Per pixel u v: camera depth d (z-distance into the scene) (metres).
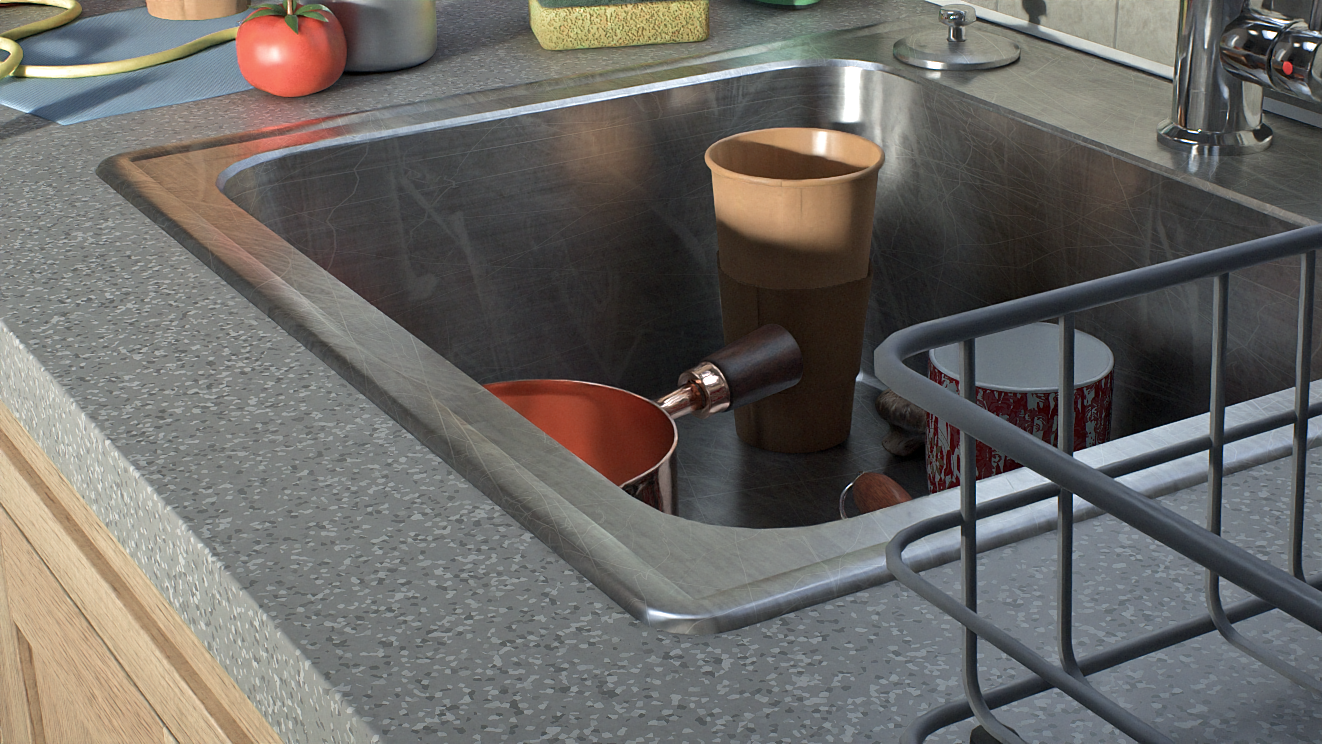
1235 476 0.726
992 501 0.542
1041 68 1.178
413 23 1.193
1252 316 0.984
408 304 1.121
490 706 0.602
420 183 1.107
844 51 1.216
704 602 0.645
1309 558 0.673
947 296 1.171
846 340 1.129
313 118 1.121
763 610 0.644
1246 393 0.994
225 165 1.044
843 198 1.091
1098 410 1.006
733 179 1.091
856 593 0.657
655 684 0.611
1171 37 1.159
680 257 1.197
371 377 0.803
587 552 0.675
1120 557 0.676
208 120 1.121
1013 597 0.654
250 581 0.670
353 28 1.182
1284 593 0.397
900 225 1.198
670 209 1.186
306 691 0.630
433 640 0.636
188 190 1.010
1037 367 1.070
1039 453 0.452
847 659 0.622
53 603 1.084
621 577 0.660
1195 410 1.024
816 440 1.148
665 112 1.168
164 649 0.930
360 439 0.763
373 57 1.189
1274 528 0.692
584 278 1.170
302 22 1.138
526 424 0.767
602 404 1.077
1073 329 0.538
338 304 0.875
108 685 1.020
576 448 1.092
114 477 0.766
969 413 0.470
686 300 1.206
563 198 1.151
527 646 0.632
